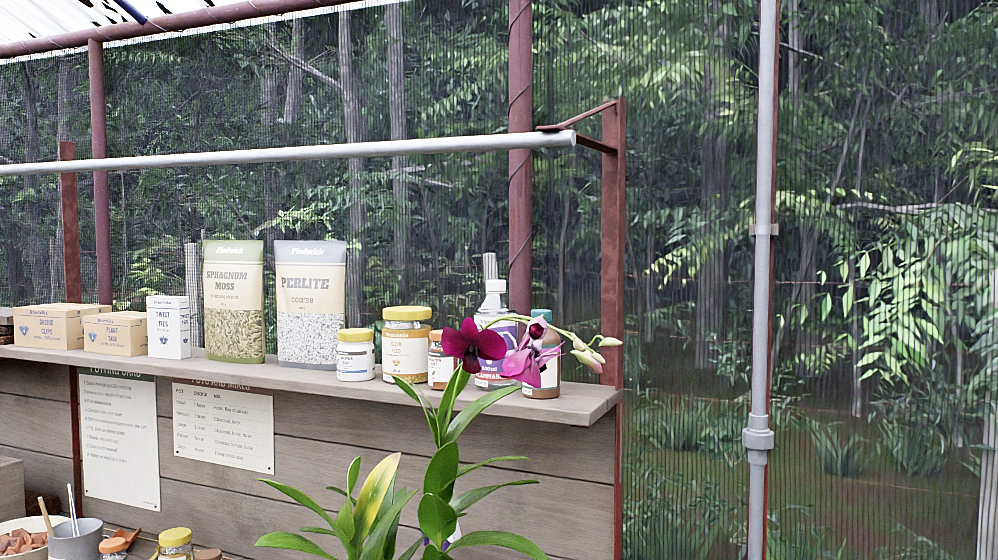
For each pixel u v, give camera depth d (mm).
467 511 1359
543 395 1138
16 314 1666
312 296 1373
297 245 1408
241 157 1145
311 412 1502
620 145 1178
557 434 1272
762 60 1118
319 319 1369
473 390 1205
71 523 1542
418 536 1409
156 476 1706
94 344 1581
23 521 1657
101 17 1881
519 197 1373
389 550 942
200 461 1647
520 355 708
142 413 1713
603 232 1232
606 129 1218
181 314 1492
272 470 1552
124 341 1532
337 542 1495
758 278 1140
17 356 1621
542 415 1089
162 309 1502
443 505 810
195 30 1758
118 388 1743
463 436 1352
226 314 1449
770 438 1144
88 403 1793
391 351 1244
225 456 1608
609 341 652
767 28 1110
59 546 1455
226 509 1622
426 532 841
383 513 951
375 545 875
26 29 2002
